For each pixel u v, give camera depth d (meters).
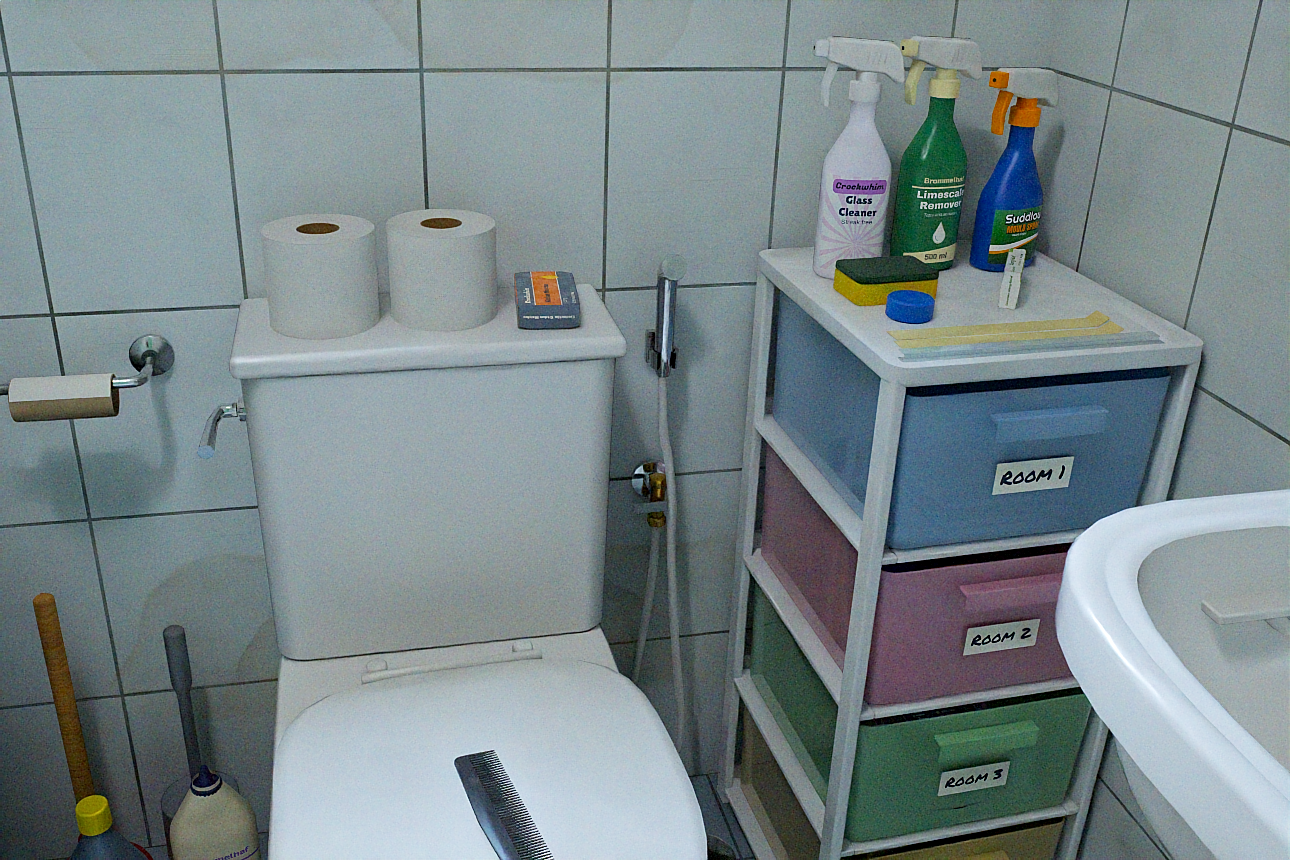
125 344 1.320
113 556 1.422
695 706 1.716
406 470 1.253
